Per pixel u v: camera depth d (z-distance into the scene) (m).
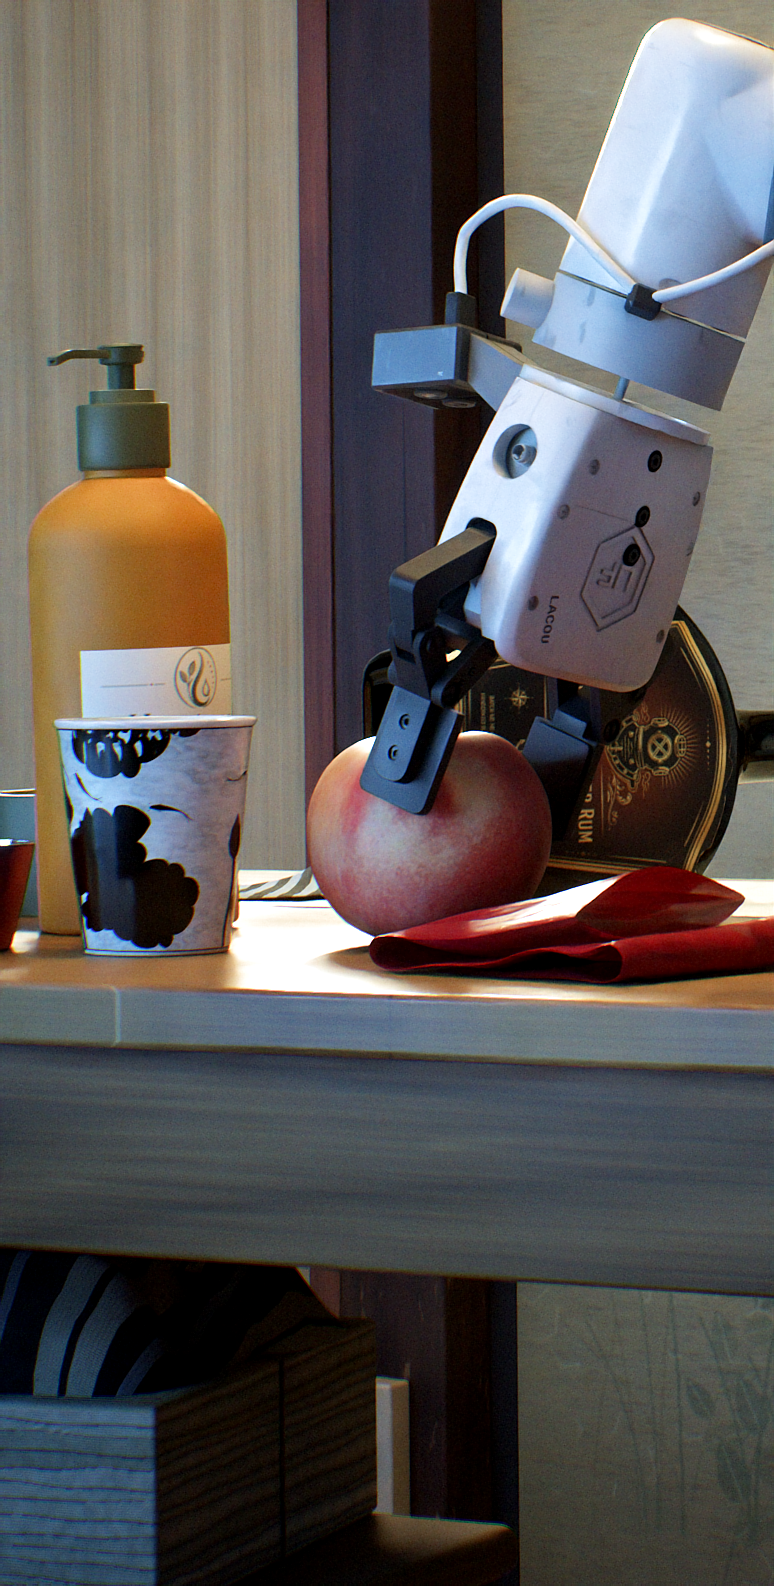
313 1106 1.565
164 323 3.259
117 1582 1.813
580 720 1.750
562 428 1.669
